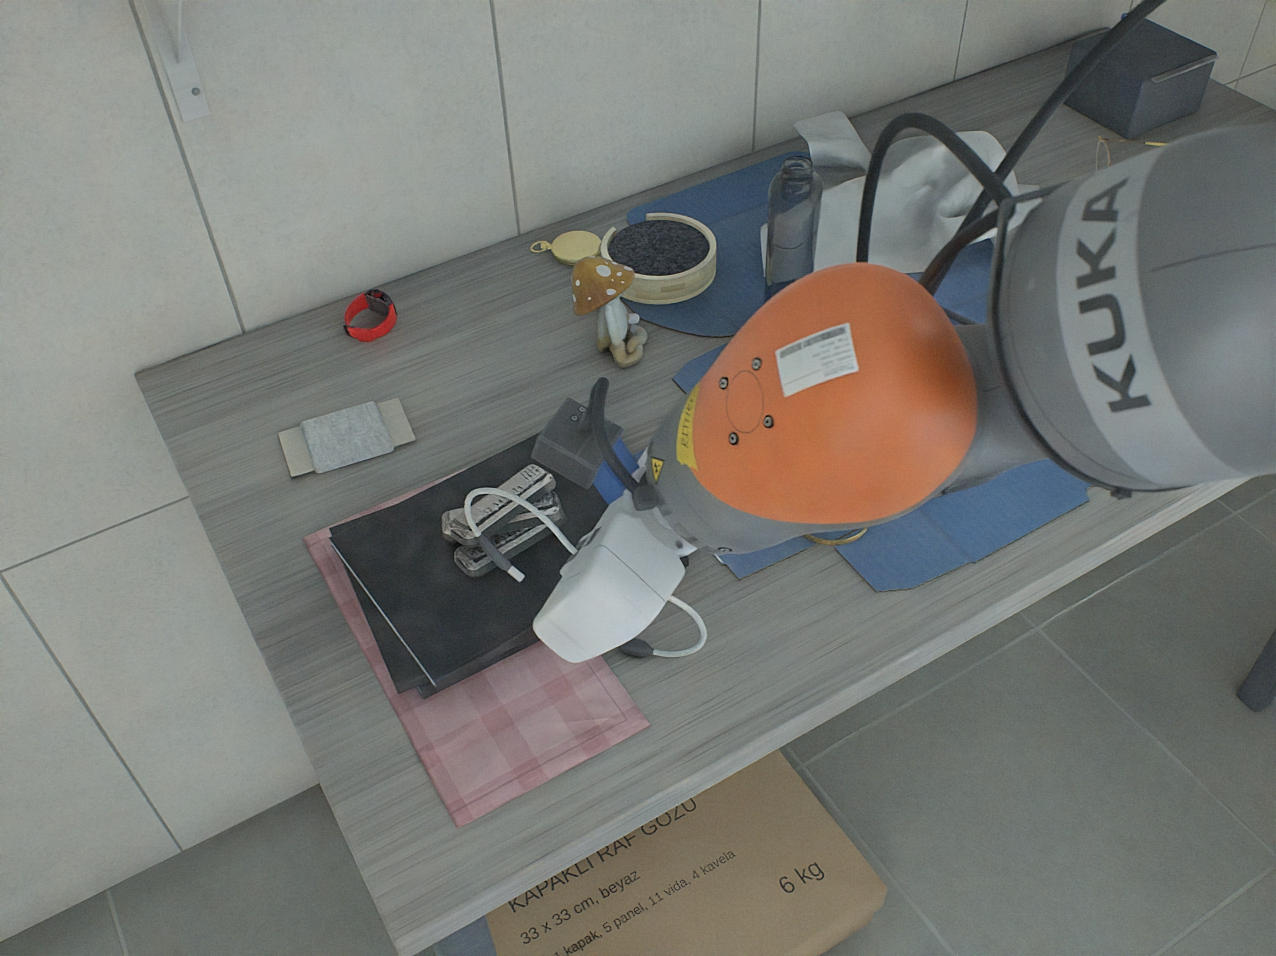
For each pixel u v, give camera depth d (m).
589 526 0.916
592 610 0.688
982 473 0.645
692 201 1.276
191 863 1.597
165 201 1.030
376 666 0.865
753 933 1.405
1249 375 0.406
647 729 0.822
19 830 1.417
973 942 1.489
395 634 0.860
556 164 1.225
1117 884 1.535
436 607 0.865
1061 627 1.824
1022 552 0.922
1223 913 1.503
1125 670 1.765
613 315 1.069
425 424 1.047
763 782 1.544
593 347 1.114
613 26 1.158
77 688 1.326
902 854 1.574
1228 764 1.650
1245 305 0.397
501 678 0.853
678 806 1.524
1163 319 0.415
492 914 1.432
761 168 1.318
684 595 0.903
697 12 1.199
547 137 1.198
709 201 1.275
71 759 1.389
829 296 0.559
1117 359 0.431
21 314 1.025
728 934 1.405
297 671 0.865
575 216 1.269
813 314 0.560
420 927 0.728
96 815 1.472
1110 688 1.744
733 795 1.533
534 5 1.099
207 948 1.515
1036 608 1.851
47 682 1.297
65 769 1.394
